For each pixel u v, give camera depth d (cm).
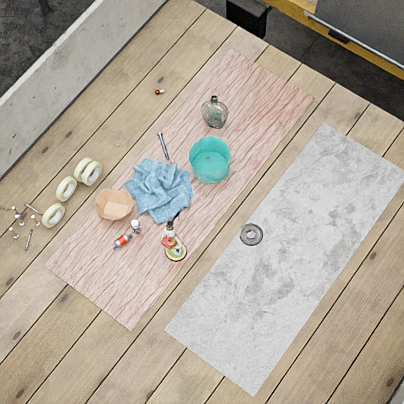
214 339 297.0
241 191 323.8
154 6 362.9
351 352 292.7
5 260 315.2
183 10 366.9
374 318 298.0
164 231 292.9
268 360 292.6
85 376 293.1
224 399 287.1
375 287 303.4
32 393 291.2
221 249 313.2
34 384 292.6
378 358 291.4
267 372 290.7
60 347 298.4
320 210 318.6
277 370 291.0
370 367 290.1
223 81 348.0
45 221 312.1
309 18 367.5
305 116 338.6
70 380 292.7
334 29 357.7
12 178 331.5
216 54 355.0
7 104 303.9
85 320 302.7
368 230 313.9
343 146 331.2
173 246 301.3
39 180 330.5
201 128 337.9
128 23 350.6
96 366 294.6
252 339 296.4
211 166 329.1
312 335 309.8
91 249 315.3
